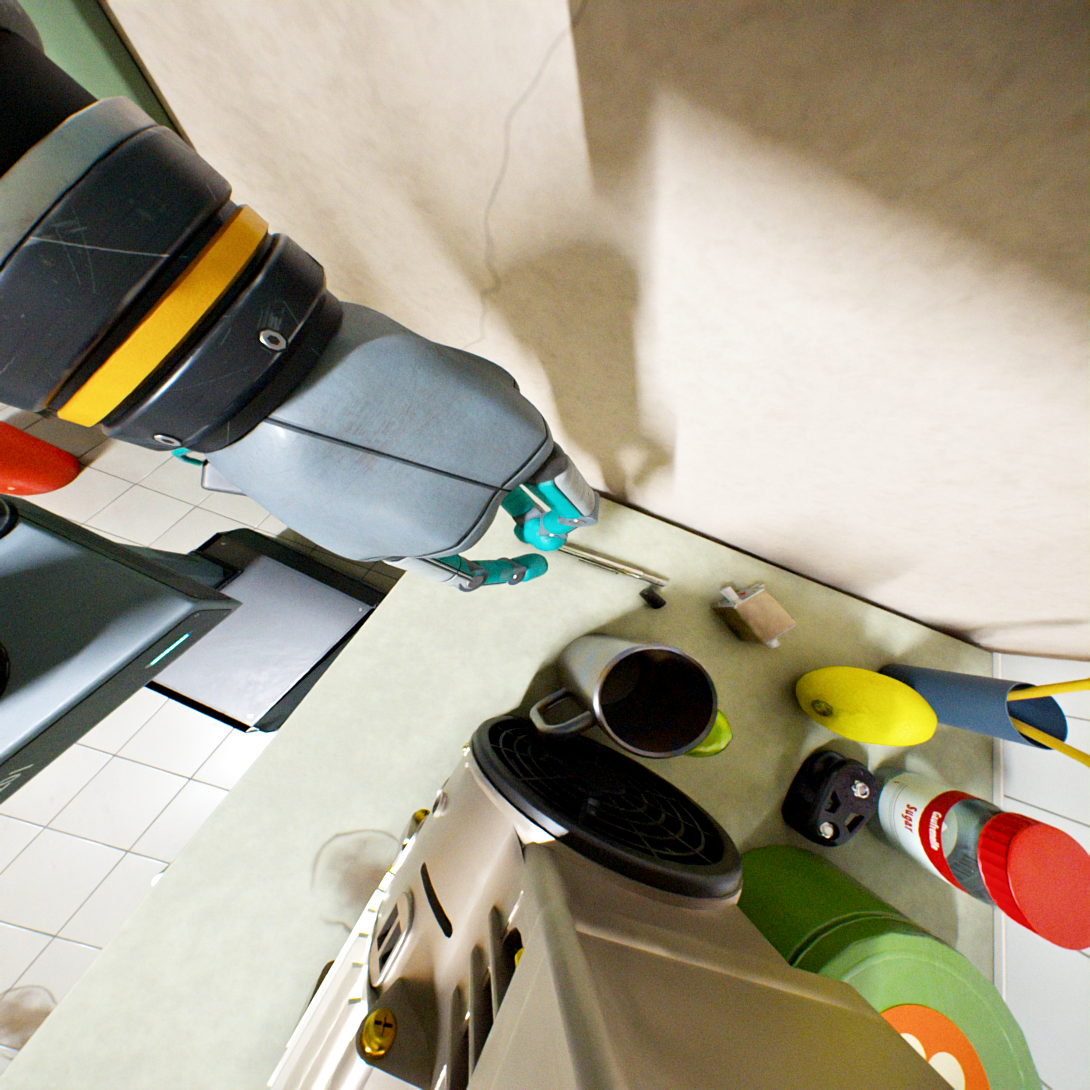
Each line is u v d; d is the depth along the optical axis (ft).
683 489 0.979
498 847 0.423
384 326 0.221
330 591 2.734
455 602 0.906
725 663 0.999
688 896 0.385
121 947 0.601
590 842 0.397
